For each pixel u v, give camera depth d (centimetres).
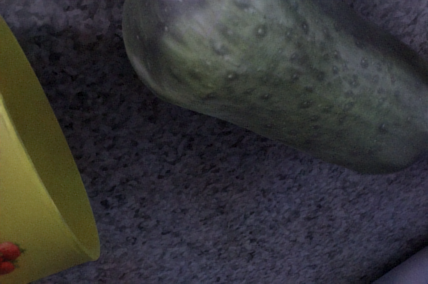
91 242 19.5
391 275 40.3
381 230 37.8
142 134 25.7
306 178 31.7
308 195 32.7
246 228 32.4
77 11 21.2
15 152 14.5
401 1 26.6
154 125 25.6
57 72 22.3
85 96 23.4
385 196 35.6
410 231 39.2
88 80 23.0
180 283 33.3
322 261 37.4
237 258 33.8
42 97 21.9
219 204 30.4
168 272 32.2
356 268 39.5
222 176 29.2
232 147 28.2
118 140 25.4
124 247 29.7
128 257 30.3
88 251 17.2
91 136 24.7
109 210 27.7
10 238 15.4
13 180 14.7
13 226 15.2
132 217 28.6
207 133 27.1
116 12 21.7
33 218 15.2
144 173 27.1
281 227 33.6
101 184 26.6
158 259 31.3
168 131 26.1
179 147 27.0
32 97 21.9
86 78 23.0
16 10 20.3
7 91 21.5
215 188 29.5
